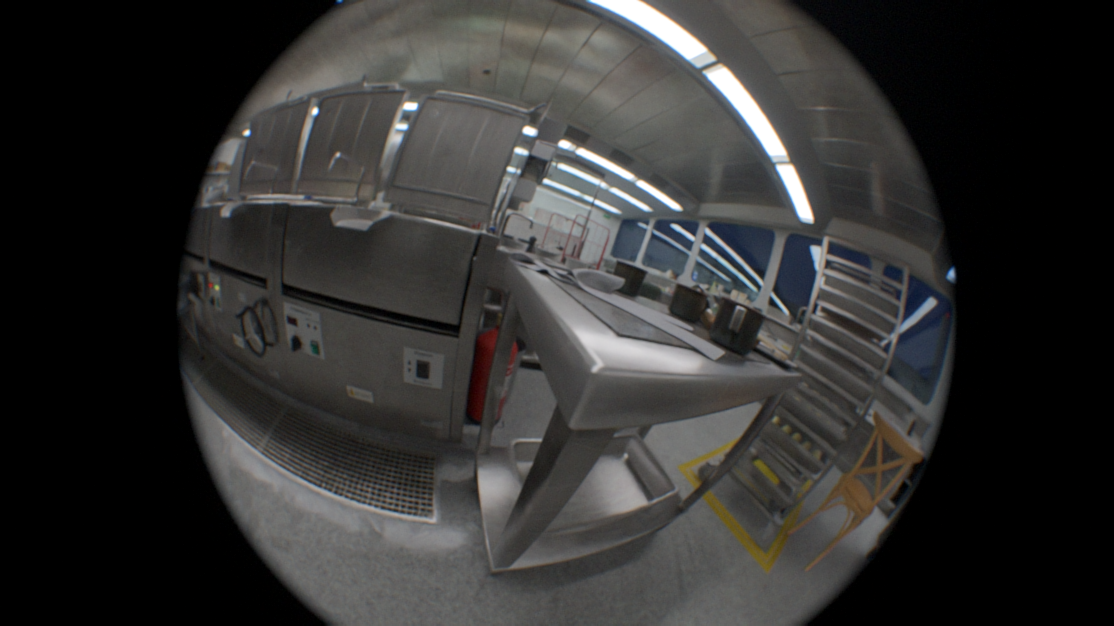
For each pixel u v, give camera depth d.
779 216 2.679
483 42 1.132
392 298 0.498
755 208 3.105
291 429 0.378
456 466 0.744
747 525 0.605
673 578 0.396
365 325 0.488
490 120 0.946
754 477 0.730
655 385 0.123
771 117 0.922
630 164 3.759
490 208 1.197
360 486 0.425
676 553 0.521
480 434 0.617
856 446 0.735
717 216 4.183
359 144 0.685
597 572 0.444
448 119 0.862
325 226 0.346
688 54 0.768
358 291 0.452
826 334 0.590
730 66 0.664
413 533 0.388
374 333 0.506
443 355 0.604
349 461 0.480
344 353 0.481
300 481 0.241
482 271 0.562
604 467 0.731
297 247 0.315
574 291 0.289
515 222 4.282
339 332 0.457
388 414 0.599
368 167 0.798
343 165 0.706
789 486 0.628
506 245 1.378
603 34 0.947
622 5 0.441
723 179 2.918
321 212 0.325
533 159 0.742
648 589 0.361
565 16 0.748
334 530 0.202
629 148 3.368
